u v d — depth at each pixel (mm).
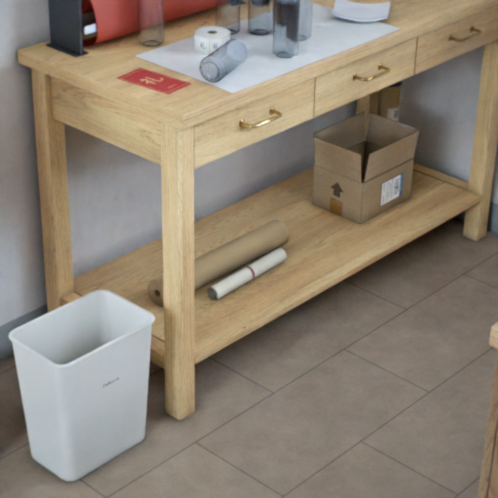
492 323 3719
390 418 3300
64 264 3449
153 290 3441
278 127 3162
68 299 3473
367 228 3869
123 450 3150
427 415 3314
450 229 4236
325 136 3944
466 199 4056
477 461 3149
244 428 3252
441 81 4151
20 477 3065
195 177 3858
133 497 3007
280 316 3734
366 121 4317
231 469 3105
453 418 3304
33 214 3409
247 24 3361
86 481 3056
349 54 3199
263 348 3581
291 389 3407
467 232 4176
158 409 3318
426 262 4034
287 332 3657
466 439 3226
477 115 3984
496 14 3763
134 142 3033
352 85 3338
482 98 3948
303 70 3081
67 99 3161
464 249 4115
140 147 3023
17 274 3441
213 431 3239
